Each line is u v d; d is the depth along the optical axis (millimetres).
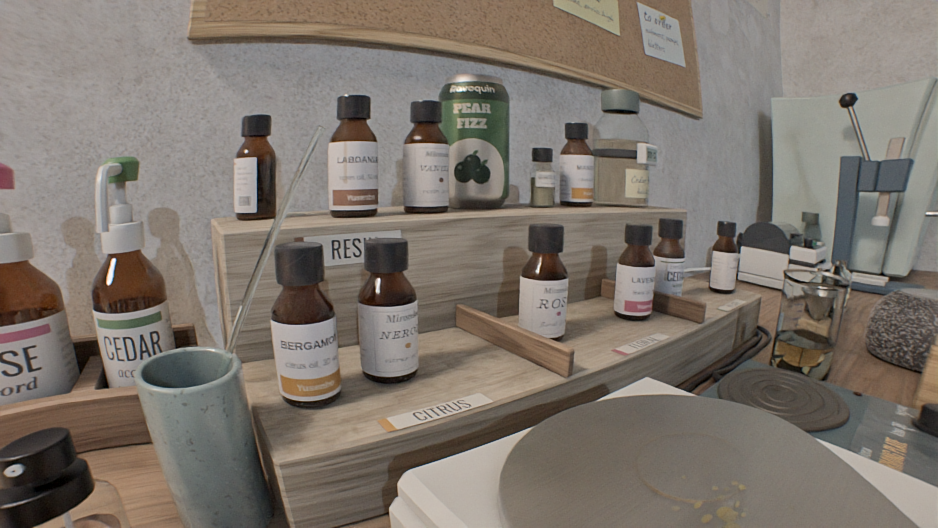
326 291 302
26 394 207
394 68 444
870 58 894
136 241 252
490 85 394
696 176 787
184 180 354
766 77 998
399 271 250
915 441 189
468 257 359
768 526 100
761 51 969
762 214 1034
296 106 399
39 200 280
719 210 863
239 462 173
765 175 1025
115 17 286
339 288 306
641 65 636
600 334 339
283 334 213
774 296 625
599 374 281
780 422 156
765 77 993
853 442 188
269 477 213
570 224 413
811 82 1009
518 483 142
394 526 160
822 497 109
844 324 461
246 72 365
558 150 580
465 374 272
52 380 219
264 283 278
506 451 173
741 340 425
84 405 213
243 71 364
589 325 362
